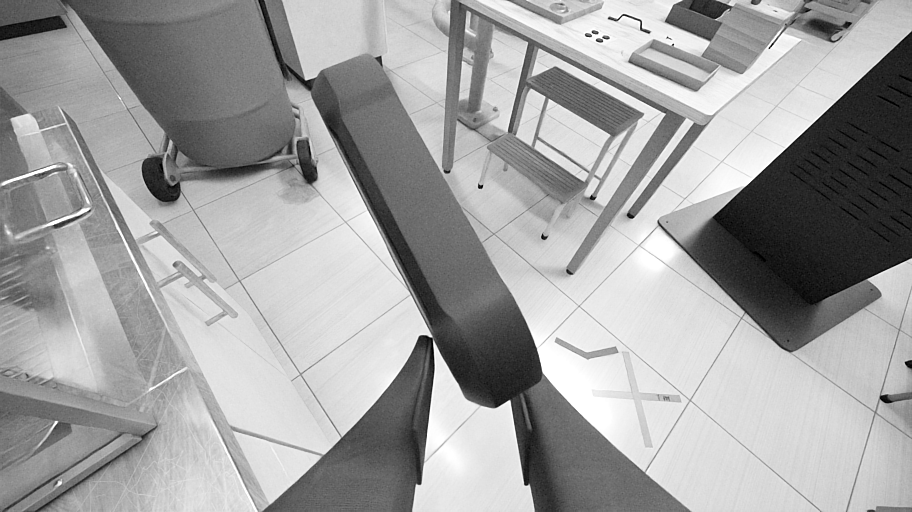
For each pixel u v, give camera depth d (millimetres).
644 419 1068
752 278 1396
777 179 1312
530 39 952
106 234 384
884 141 1039
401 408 74
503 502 923
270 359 902
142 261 388
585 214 1557
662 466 999
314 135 1744
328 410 1023
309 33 1738
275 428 532
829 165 1167
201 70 1117
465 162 1705
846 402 1145
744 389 1146
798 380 1177
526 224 1498
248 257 1307
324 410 1024
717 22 871
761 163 1868
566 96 1257
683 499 956
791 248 1340
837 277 1240
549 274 1356
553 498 55
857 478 1017
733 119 2104
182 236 1340
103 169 1512
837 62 2685
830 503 975
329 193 1523
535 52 1490
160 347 318
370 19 1904
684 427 1064
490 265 56
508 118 1947
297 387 1053
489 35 1575
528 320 1236
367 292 1256
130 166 1533
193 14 1012
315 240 1372
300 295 1230
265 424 499
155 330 327
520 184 1642
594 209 1580
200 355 439
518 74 2237
